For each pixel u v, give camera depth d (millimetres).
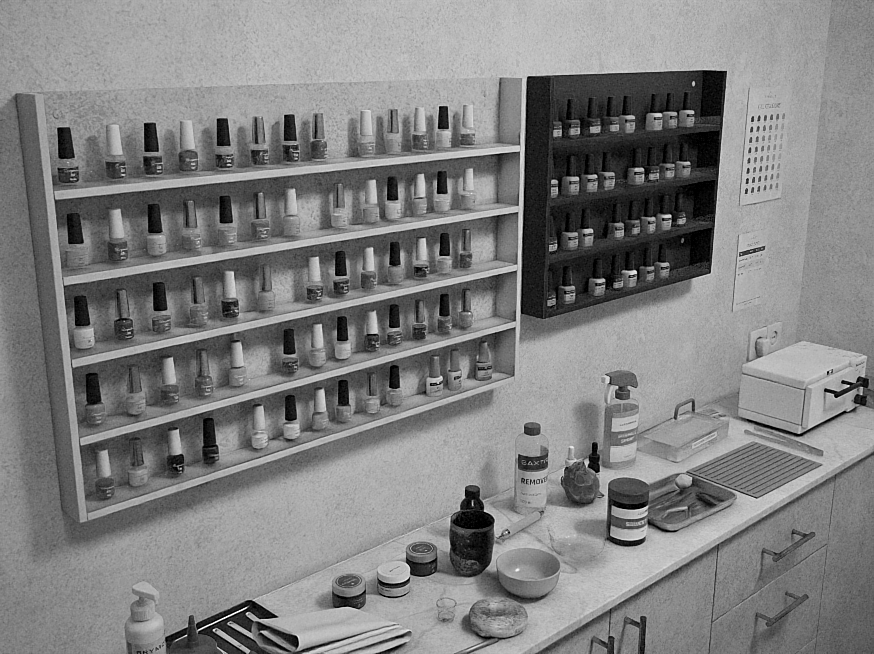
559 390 2236
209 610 1695
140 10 1402
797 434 2468
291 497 1768
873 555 2617
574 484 2051
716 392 2715
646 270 2301
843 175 2774
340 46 1645
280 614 1697
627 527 1914
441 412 1988
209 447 1579
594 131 2063
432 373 1896
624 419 2241
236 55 1518
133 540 1566
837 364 2528
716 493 2137
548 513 2060
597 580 1805
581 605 1726
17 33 1297
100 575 1539
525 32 1933
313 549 1828
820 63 2739
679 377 2570
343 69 1658
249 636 1624
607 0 2079
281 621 1508
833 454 2358
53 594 1492
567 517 2043
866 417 2590
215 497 1656
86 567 1520
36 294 1383
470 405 2042
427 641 1621
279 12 1554
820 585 2417
